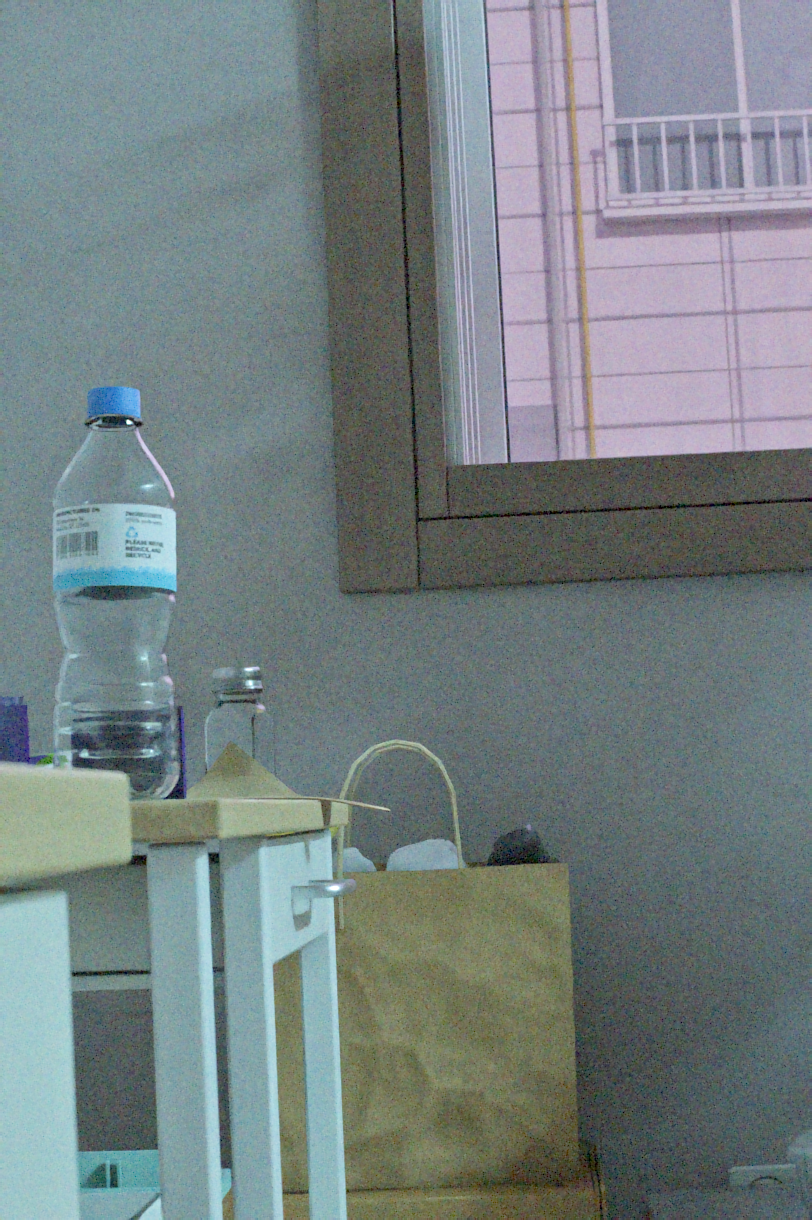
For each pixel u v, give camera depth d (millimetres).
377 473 2197
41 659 2226
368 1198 1824
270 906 1201
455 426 2219
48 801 493
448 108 2332
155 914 947
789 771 2161
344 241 2220
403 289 2211
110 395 1079
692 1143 2137
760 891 2153
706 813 2164
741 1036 2142
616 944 2159
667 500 2177
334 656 2204
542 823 2175
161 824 940
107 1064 2185
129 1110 2179
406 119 2230
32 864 474
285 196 2249
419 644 2199
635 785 2171
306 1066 1519
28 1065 510
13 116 2278
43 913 535
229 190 2254
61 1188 537
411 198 2222
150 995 2188
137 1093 2180
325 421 2226
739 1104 2137
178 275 2250
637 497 2179
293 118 2256
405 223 2222
